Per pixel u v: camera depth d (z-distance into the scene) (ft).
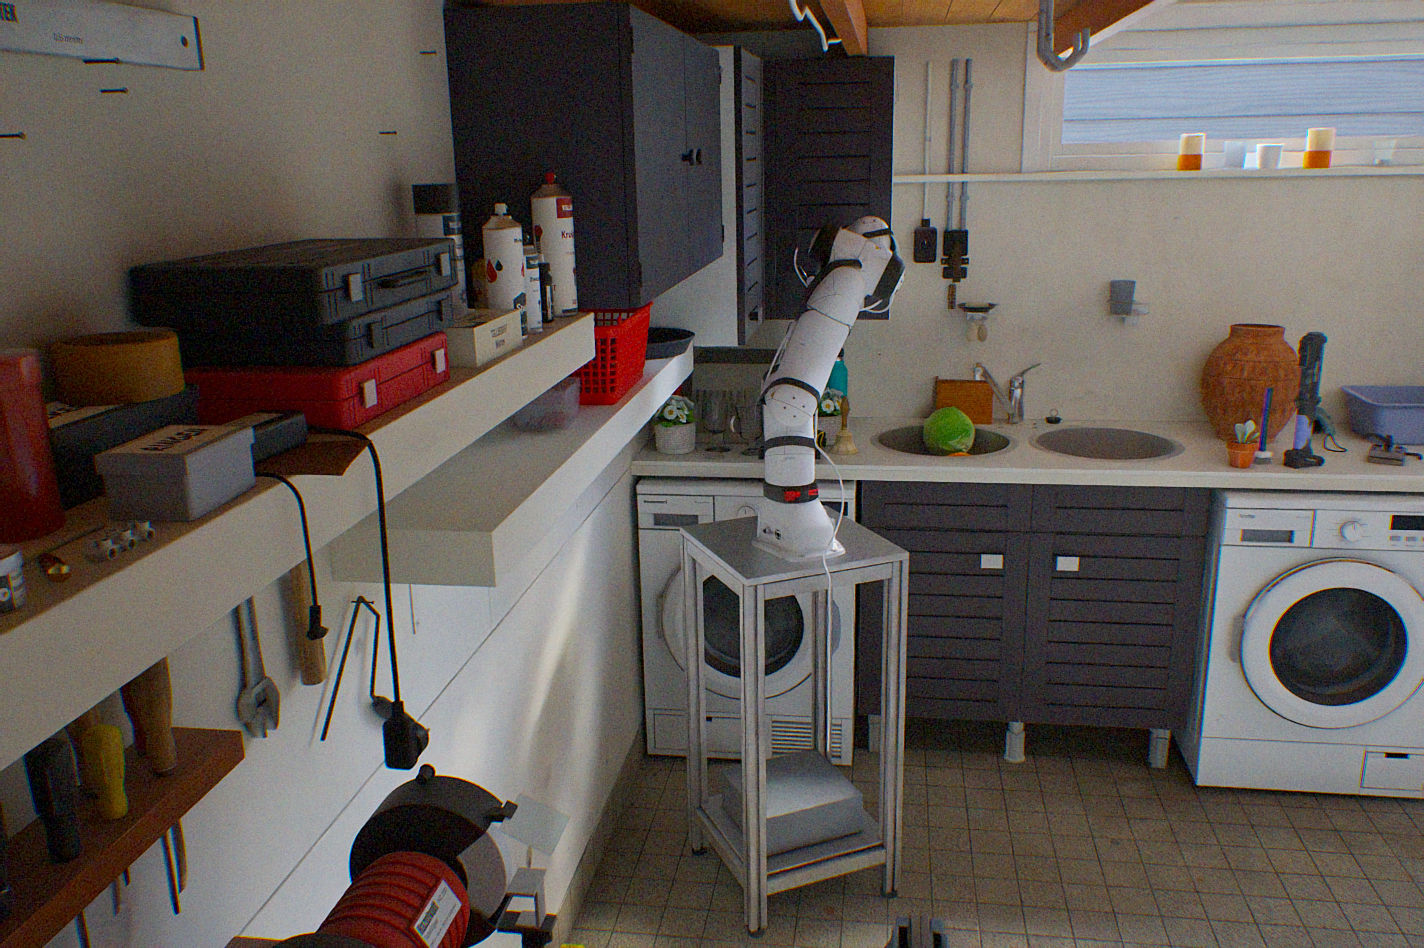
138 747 3.549
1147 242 11.236
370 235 5.225
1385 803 10.248
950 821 10.112
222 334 3.724
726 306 9.366
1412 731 10.040
